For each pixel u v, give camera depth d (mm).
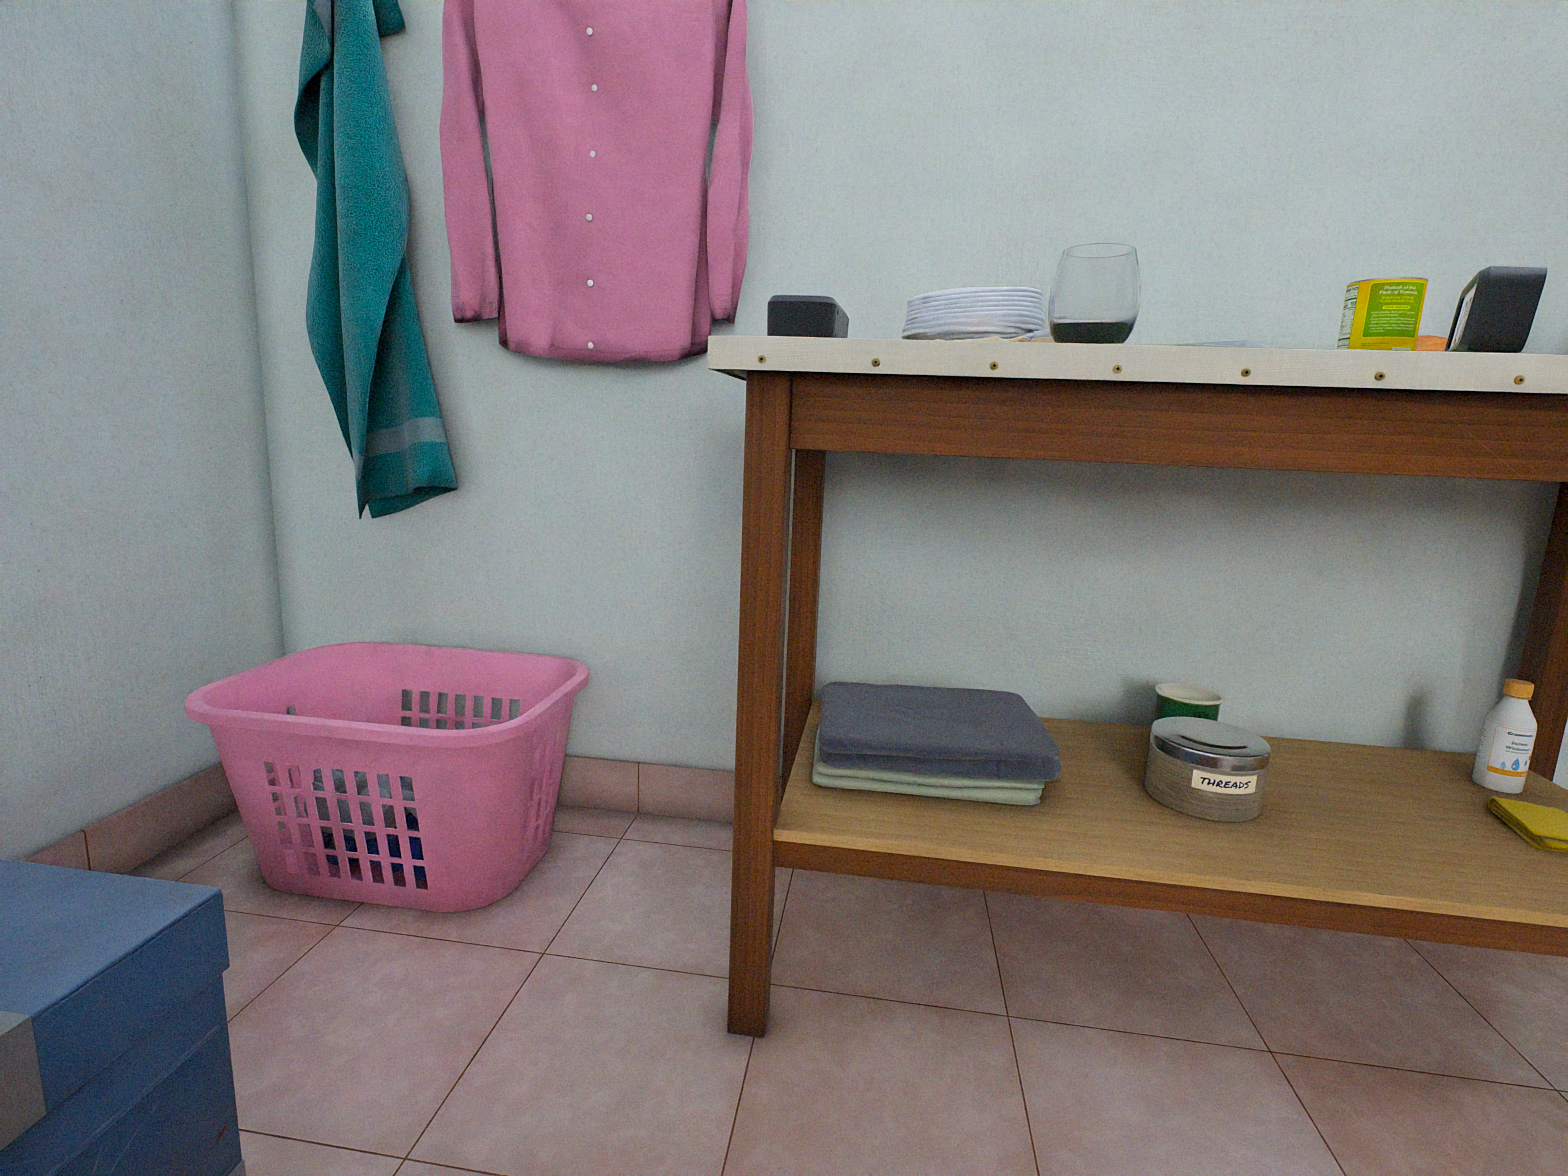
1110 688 1284
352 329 1215
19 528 1024
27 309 1017
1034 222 1176
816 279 1235
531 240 1225
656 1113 814
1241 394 734
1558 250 1088
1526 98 1062
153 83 1166
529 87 1179
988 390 766
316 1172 736
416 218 1309
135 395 1169
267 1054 869
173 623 1256
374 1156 754
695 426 1304
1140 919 1177
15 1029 493
